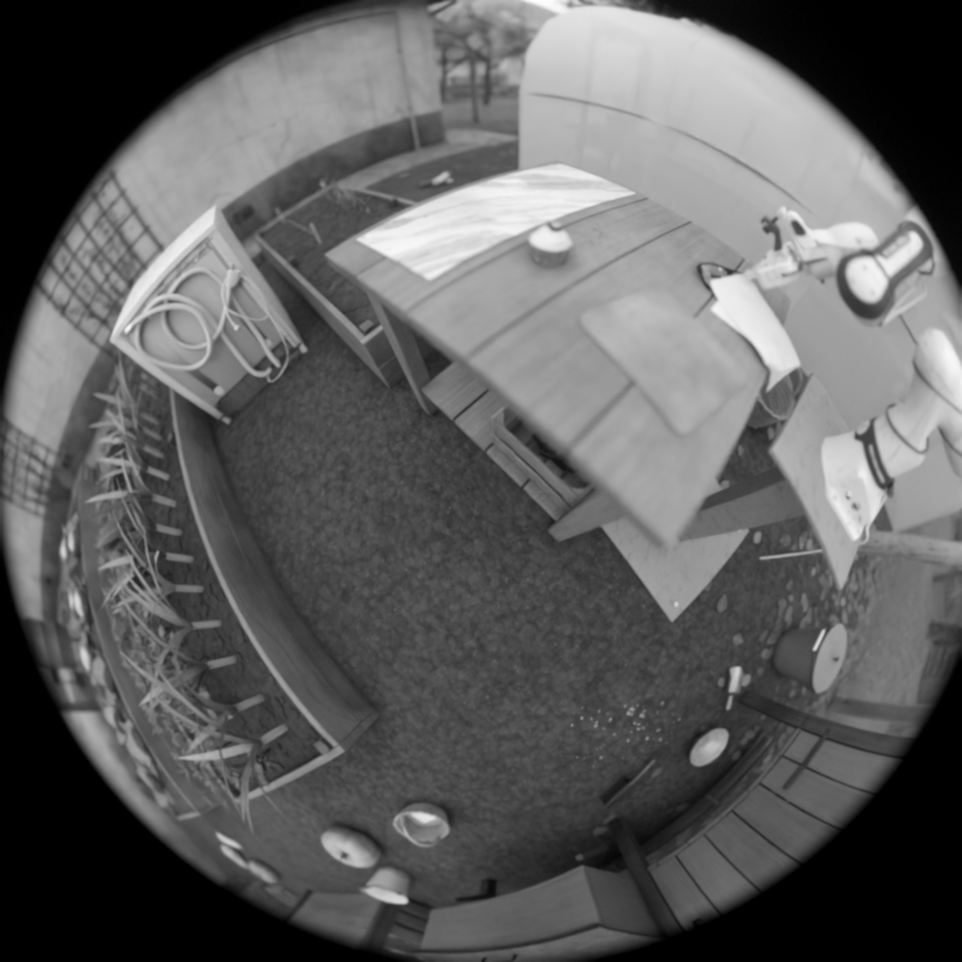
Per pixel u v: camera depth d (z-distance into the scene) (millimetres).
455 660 931
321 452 1163
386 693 890
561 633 951
